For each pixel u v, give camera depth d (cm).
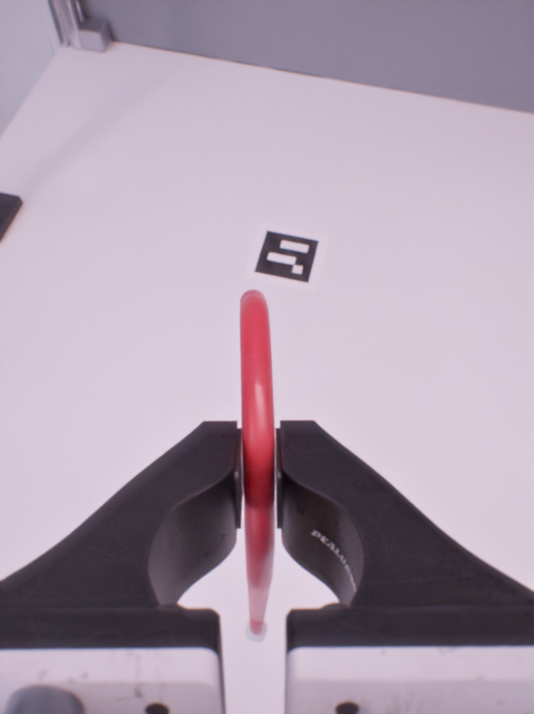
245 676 42.6
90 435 51.2
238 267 60.1
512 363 55.3
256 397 13.3
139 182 65.5
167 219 63.0
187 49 75.9
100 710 7.0
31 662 7.0
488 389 53.9
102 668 6.9
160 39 75.6
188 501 11.3
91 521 10.7
